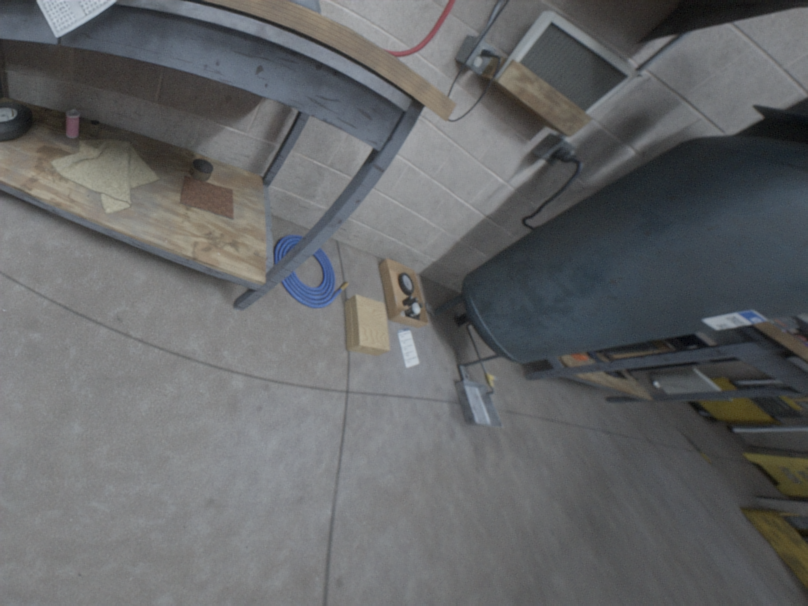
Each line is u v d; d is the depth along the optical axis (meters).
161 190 0.903
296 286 0.818
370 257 0.893
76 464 0.439
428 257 0.664
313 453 0.341
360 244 0.925
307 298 0.773
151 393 0.598
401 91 0.225
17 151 1.025
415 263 0.736
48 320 0.760
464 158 0.383
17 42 1.174
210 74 0.402
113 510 0.328
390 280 0.711
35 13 0.466
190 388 0.602
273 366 0.616
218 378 0.616
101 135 1.133
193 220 0.809
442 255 0.593
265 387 0.567
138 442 0.489
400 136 0.261
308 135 0.829
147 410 0.560
